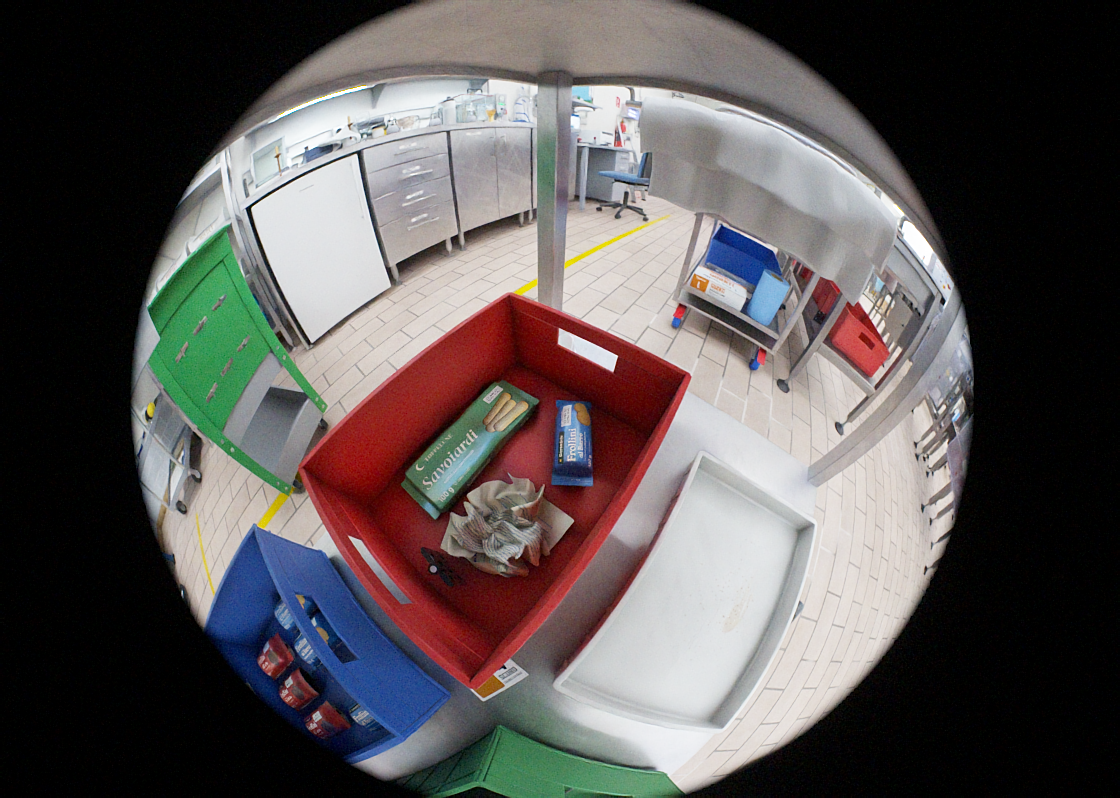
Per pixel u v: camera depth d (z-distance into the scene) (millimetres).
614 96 2027
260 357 413
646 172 1726
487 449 391
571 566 208
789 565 277
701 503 370
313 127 465
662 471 413
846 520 510
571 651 245
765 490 335
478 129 997
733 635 225
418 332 1054
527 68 162
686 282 981
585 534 343
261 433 622
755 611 242
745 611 247
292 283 743
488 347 438
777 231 279
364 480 321
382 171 793
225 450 288
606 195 2527
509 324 454
